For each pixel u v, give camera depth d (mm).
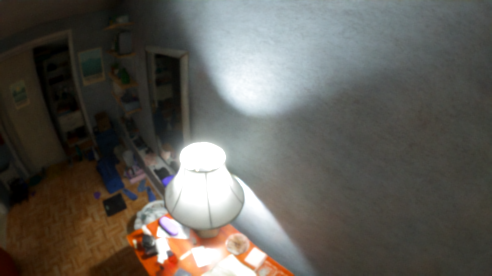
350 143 517
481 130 173
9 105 1170
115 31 2026
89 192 1876
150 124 1893
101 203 1795
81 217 1544
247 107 787
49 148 1957
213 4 689
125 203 1863
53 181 1819
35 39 1165
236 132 899
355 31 382
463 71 187
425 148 333
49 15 976
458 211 246
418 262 366
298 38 513
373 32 347
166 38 1062
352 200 566
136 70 1706
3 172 1111
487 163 158
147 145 2232
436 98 276
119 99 2067
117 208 1777
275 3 508
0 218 863
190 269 838
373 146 461
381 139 436
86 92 2178
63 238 1230
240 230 1280
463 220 225
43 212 1362
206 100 981
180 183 758
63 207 1554
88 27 1736
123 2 1508
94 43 1934
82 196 1791
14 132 1344
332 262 723
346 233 621
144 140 2316
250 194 1007
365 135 471
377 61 373
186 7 817
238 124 867
